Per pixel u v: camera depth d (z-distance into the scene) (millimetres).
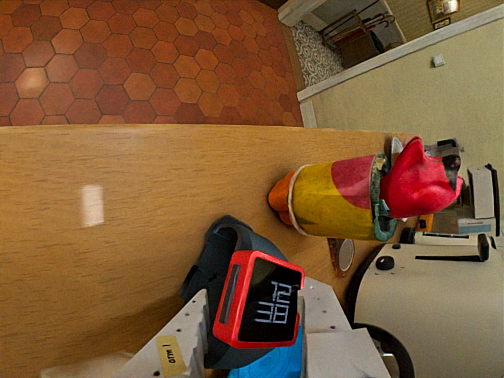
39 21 549
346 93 1410
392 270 184
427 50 928
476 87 731
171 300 87
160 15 1025
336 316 55
